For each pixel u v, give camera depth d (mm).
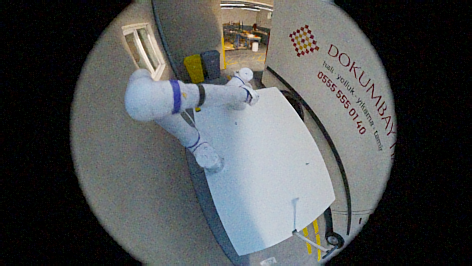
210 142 1015
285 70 1319
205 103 351
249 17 4451
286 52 1091
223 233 1071
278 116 1148
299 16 453
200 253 461
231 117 1155
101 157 200
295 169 840
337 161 803
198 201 1371
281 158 907
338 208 599
